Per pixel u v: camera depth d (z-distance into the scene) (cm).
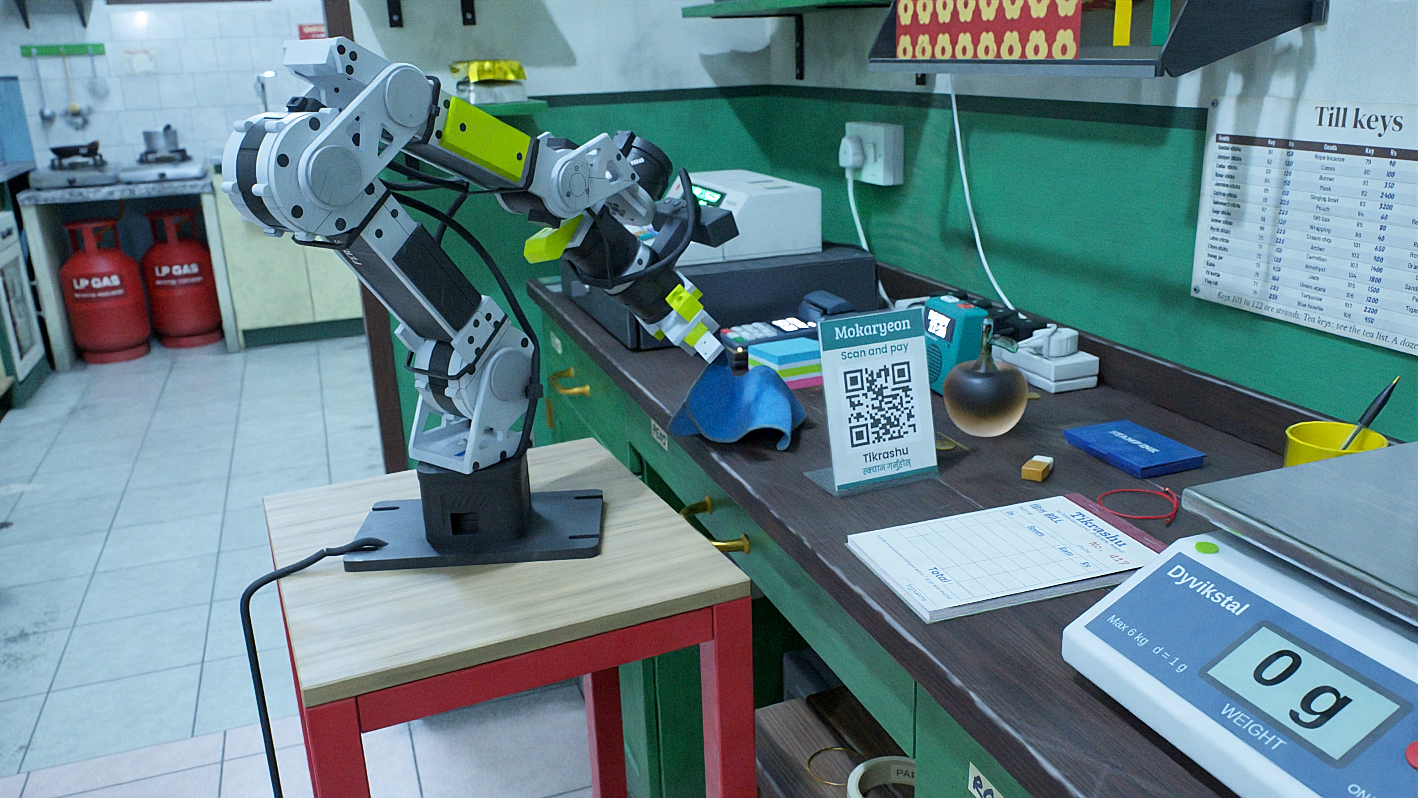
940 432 114.8
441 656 78.6
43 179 464.5
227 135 521.2
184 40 504.5
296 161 74.7
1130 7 100.2
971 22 122.6
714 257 154.1
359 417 404.5
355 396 429.6
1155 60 93.3
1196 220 113.4
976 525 90.4
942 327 125.1
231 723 220.6
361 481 111.0
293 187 74.9
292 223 75.9
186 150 505.7
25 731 220.3
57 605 271.4
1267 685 58.7
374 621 83.5
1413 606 56.5
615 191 99.4
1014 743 64.9
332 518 102.3
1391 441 94.1
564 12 193.6
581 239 99.6
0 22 479.5
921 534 89.3
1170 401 118.3
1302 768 54.1
